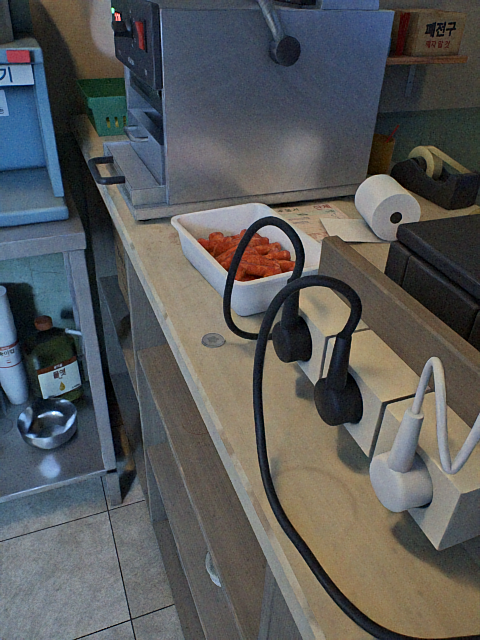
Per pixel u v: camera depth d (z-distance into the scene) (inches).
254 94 27.82
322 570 12.78
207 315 22.31
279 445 16.43
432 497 12.12
